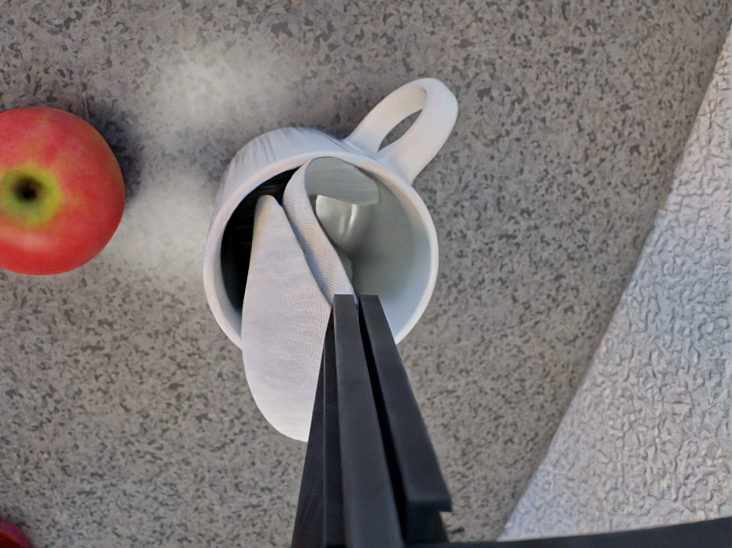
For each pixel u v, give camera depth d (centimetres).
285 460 31.3
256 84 22.5
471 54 24.0
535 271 29.9
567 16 24.3
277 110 23.1
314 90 23.1
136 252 24.2
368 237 24.3
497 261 29.0
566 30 24.6
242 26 21.4
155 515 30.8
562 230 29.2
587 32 24.8
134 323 25.6
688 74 27.1
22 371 25.1
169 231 24.2
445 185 26.5
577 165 27.7
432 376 31.2
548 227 28.9
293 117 23.4
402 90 20.6
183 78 21.7
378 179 17.0
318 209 24.6
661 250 30.2
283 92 22.9
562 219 28.9
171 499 30.6
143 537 31.4
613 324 33.1
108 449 28.2
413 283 18.5
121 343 25.8
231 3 20.9
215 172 23.6
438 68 24.0
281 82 22.7
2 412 25.8
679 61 26.6
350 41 22.6
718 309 25.7
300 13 21.7
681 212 29.1
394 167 16.8
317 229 13.3
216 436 29.4
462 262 28.5
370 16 22.4
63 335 24.9
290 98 23.0
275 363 14.0
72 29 19.8
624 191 29.2
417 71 23.8
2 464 27.0
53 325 24.6
